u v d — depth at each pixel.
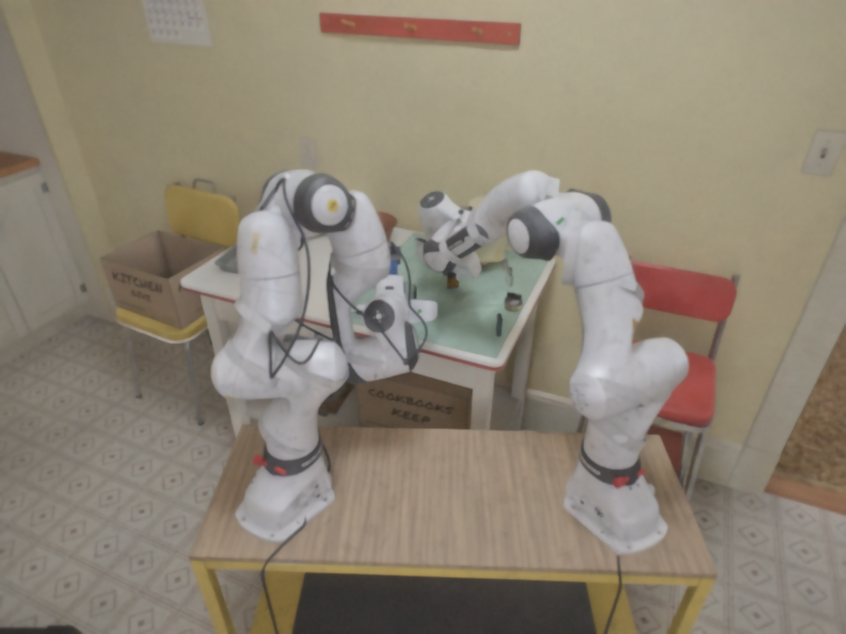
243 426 1.480
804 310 1.732
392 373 1.273
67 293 2.938
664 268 1.736
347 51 1.907
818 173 1.549
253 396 1.104
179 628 1.732
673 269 1.728
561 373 2.229
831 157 1.520
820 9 1.383
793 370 1.839
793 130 1.527
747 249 1.724
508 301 1.667
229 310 1.878
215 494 1.303
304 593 1.553
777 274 1.727
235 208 2.291
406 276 1.846
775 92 1.500
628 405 1.053
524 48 1.685
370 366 1.255
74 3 2.254
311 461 1.222
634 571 1.146
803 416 2.477
